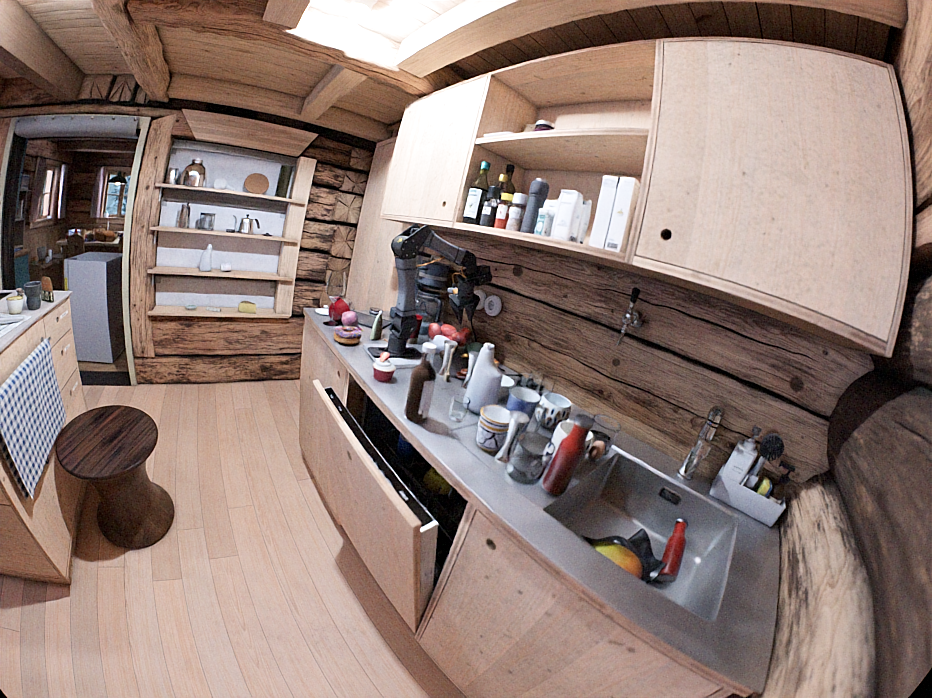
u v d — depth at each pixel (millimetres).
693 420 745
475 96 1010
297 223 2121
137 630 368
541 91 989
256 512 1170
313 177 2100
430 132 1215
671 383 806
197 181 1518
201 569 763
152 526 765
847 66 169
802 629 133
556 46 874
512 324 1279
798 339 527
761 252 420
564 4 530
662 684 220
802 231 351
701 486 639
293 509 1276
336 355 1072
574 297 1069
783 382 550
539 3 552
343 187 2247
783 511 472
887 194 188
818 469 433
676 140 529
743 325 649
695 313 759
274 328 2260
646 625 278
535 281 1195
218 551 883
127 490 694
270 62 1191
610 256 673
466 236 1491
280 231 2176
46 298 575
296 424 1939
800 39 287
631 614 301
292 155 1955
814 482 418
